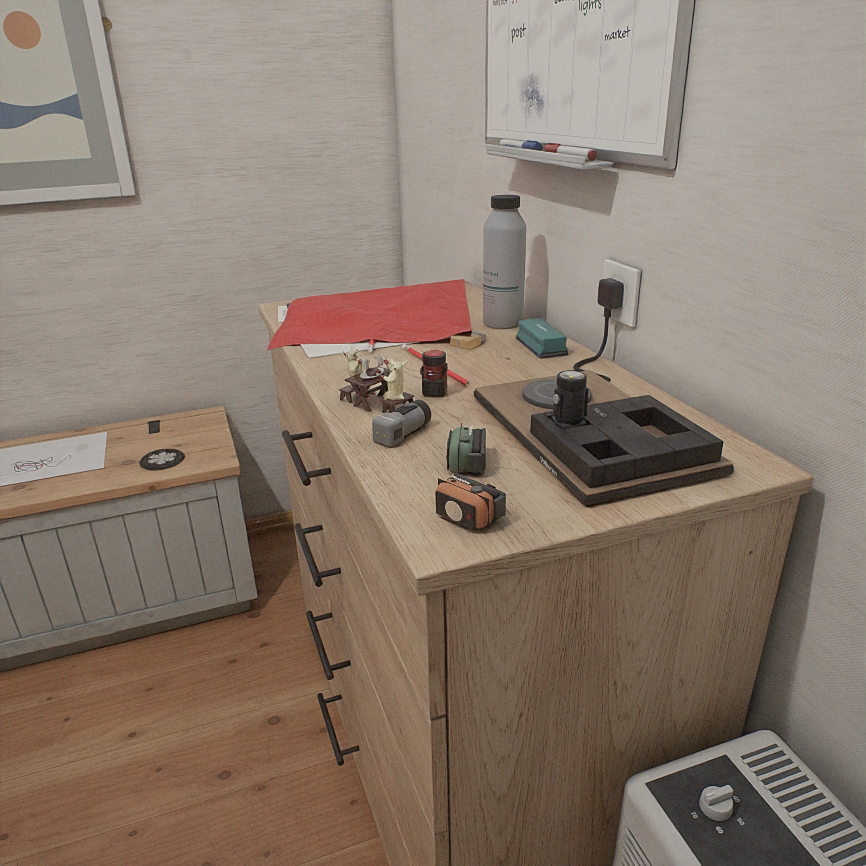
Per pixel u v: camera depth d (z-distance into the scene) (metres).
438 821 0.774
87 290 1.735
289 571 2.005
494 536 0.655
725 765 0.803
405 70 1.708
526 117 1.185
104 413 1.871
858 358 0.691
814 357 0.740
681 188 0.883
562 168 1.132
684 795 0.771
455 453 0.745
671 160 0.877
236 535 1.720
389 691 0.878
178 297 1.819
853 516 0.729
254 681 1.631
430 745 0.719
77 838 1.288
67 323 1.749
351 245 1.925
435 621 0.649
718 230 0.837
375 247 1.951
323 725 1.512
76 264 1.702
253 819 1.317
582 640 0.733
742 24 0.748
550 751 0.792
